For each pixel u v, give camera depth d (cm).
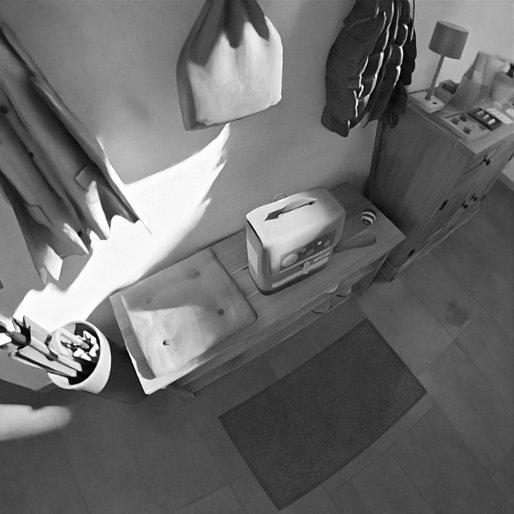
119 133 54.5
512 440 93.5
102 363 75.0
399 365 117.3
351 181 122.7
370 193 116.3
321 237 71.8
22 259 60.1
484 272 143.9
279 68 54.4
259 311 84.8
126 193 55.1
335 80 66.5
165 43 45.8
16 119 32.5
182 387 98.1
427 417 104.4
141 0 37.5
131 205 55.0
